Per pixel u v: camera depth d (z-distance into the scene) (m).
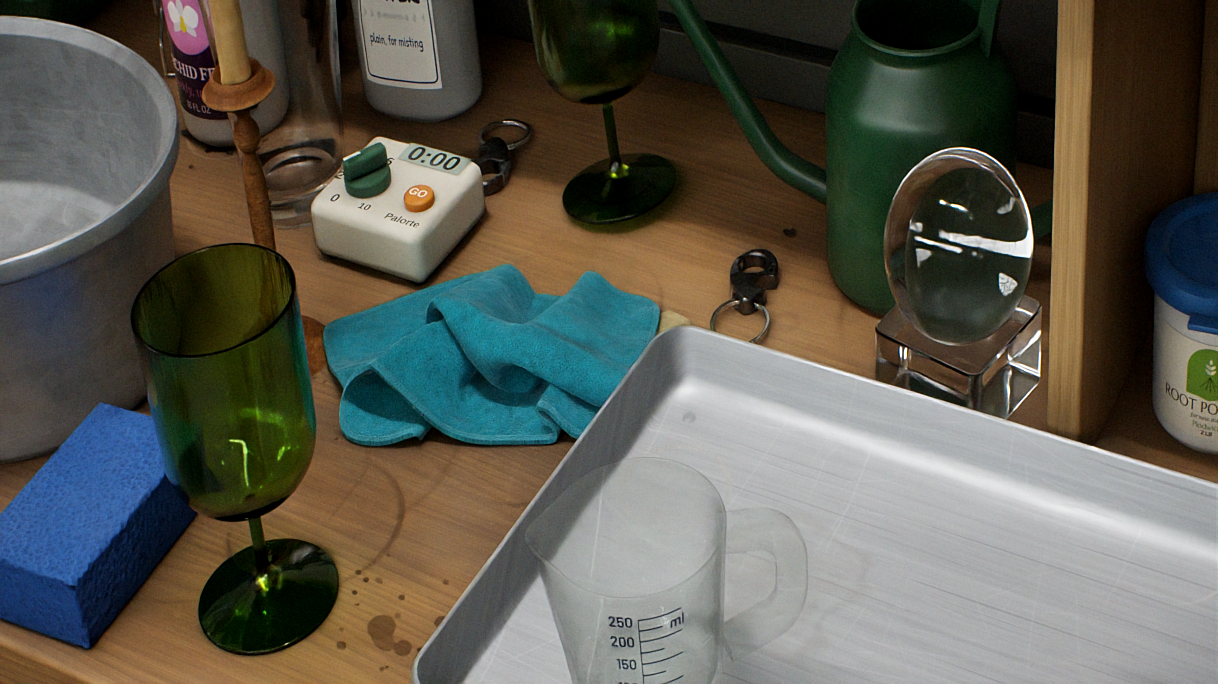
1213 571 1.019
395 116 1.402
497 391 1.174
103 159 1.290
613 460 1.115
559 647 1.024
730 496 1.091
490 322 1.154
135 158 1.264
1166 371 1.080
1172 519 1.033
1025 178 1.280
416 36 1.358
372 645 1.044
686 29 1.215
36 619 1.068
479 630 1.024
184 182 1.368
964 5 1.181
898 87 1.135
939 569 1.038
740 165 1.320
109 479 1.094
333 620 1.060
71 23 1.516
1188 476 1.018
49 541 1.063
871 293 1.187
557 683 1.007
